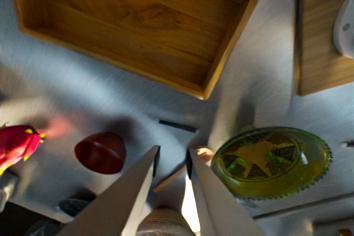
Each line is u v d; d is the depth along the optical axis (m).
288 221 0.508
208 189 0.071
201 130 0.320
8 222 1.822
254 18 0.201
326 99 0.254
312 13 0.183
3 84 0.305
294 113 0.275
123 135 0.354
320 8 0.179
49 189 0.557
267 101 0.267
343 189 0.383
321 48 0.203
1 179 0.482
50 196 0.591
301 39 0.202
